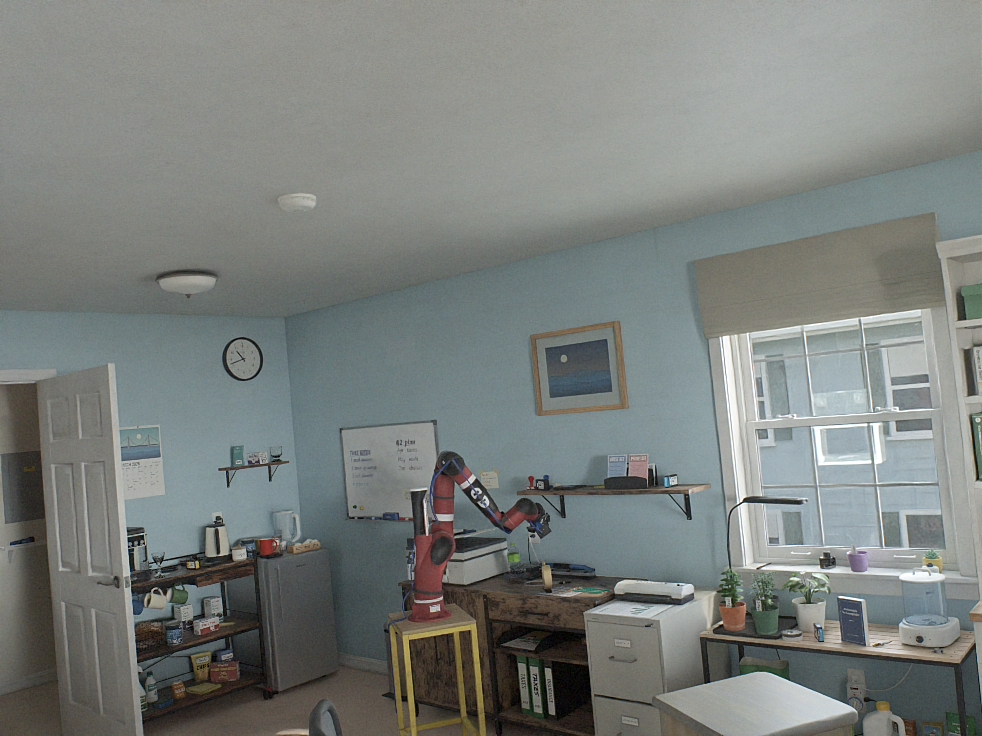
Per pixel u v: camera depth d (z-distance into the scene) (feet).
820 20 6.162
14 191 8.381
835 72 7.249
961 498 10.466
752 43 6.485
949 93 8.044
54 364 15.746
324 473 18.950
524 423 15.145
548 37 6.067
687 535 13.058
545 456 14.848
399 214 10.946
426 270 15.328
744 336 12.832
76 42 5.422
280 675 16.750
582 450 14.329
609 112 7.788
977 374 9.571
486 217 11.580
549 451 14.789
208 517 17.813
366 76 6.457
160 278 13.166
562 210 11.581
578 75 6.832
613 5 5.655
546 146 8.646
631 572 13.733
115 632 13.616
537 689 13.341
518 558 14.078
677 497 13.161
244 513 18.477
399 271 15.167
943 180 10.581
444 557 12.836
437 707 14.604
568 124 8.022
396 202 10.325
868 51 6.831
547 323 14.767
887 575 10.975
